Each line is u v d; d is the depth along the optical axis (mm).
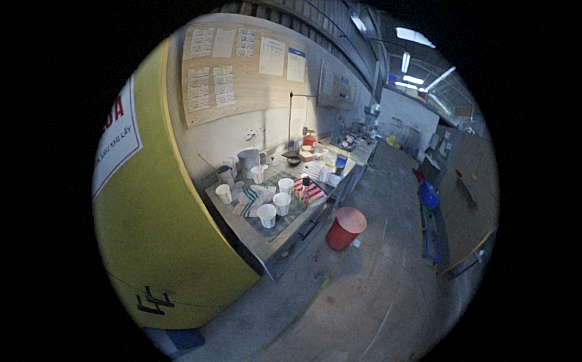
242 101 541
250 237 457
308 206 595
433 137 2189
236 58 323
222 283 482
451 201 1088
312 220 701
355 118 2267
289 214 553
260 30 233
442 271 688
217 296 488
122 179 58
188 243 256
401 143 5281
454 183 1061
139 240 111
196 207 248
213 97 401
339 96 1278
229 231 967
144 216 124
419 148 4543
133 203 93
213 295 451
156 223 156
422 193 1923
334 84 1053
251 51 337
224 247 398
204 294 384
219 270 424
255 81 509
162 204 163
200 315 396
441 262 817
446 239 936
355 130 1965
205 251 323
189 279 285
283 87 676
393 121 4856
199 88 311
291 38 383
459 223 709
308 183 456
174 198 187
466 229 494
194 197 234
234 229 474
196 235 274
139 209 110
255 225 498
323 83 921
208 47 166
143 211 120
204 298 392
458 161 923
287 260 979
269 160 881
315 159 942
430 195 1616
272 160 878
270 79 565
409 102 3534
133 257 86
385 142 5444
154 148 110
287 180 616
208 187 645
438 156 1897
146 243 131
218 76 338
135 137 62
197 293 339
